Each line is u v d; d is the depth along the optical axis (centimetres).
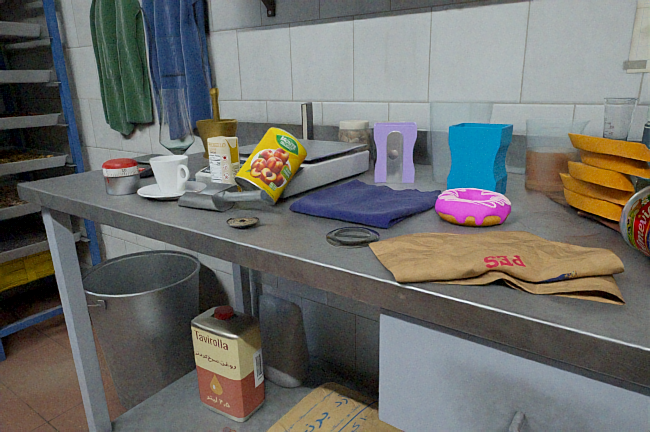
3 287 195.8
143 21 151.0
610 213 58.9
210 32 138.4
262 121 135.2
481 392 45.0
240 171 71.5
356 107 115.3
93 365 111.1
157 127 165.9
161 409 125.7
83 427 147.7
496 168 73.8
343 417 103.6
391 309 47.3
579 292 42.8
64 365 180.6
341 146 94.3
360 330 133.4
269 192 70.6
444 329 45.7
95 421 113.9
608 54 82.1
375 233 59.3
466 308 42.1
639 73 80.2
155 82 156.0
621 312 39.2
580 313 39.2
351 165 92.3
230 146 76.3
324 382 135.2
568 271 43.8
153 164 78.9
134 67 159.9
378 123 92.0
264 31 126.3
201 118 146.2
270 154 71.0
